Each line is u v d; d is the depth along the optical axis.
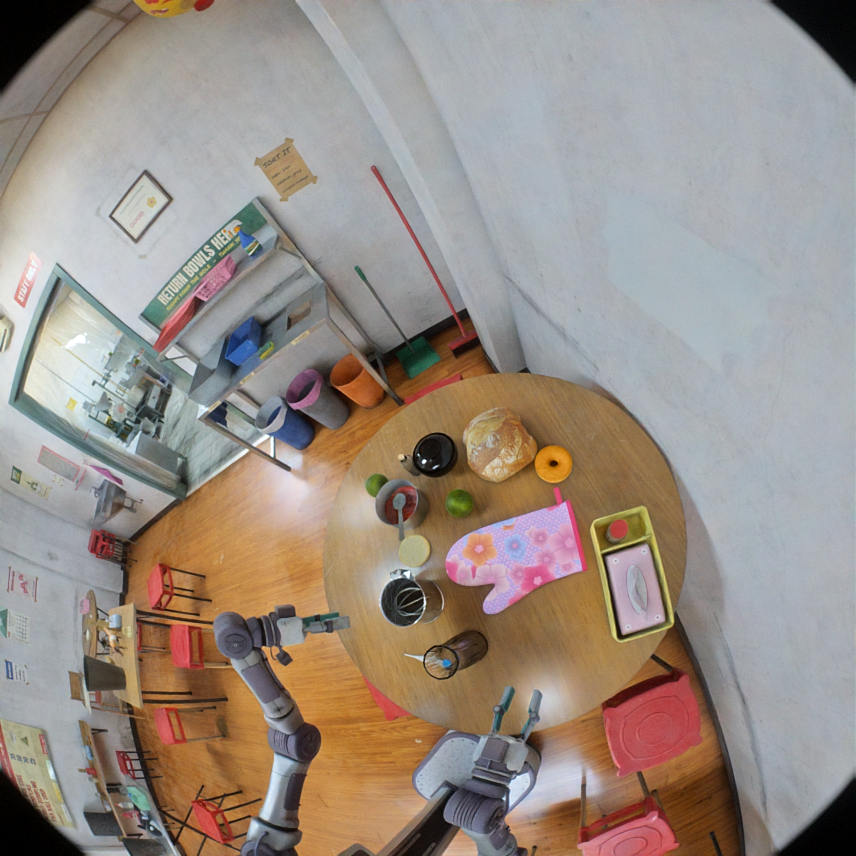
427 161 0.801
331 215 1.431
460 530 0.783
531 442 0.774
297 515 2.030
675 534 0.563
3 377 0.900
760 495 0.348
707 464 0.496
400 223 1.592
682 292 0.368
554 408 0.836
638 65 0.146
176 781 1.121
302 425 2.193
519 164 0.561
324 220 1.440
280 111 0.894
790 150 0.076
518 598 0.633
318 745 0.443
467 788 0.270
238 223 1.164
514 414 0.877
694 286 0.336
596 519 0.597
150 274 1.223
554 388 0.864
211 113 0.753
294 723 0.432
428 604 0.634
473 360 2.054
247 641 0.416
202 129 0.796
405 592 0.753
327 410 2.071
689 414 0.502
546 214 0.617
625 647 0.499
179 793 1.031
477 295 1.293
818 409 0.190
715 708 0.608
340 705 1.294
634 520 0.618
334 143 1.124
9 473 1.364
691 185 0.229
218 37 0.426
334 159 1.192
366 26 0.382
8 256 0.500
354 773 1.045
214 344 1.747
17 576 1.205
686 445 0.555
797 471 0.249
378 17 0.362
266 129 0.943
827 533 0.192
